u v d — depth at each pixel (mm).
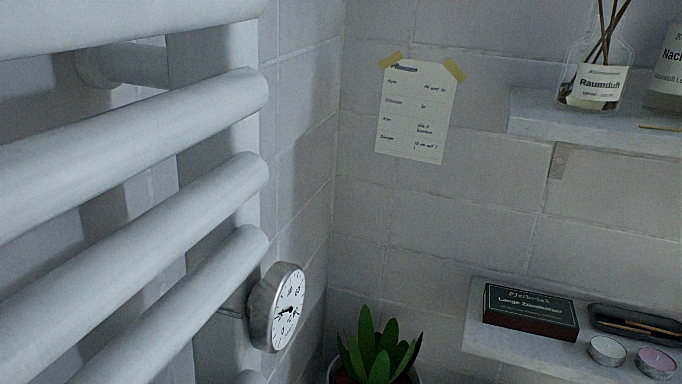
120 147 146
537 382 766
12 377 124
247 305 292
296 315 313
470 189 679
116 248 162
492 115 631
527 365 583
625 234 637
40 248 258
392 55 640
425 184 697
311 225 684
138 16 142
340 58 664
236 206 222
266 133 490
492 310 619
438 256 736
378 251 765
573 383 746
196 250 282
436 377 825
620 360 568
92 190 139
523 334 615
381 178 715
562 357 583
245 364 312
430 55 627
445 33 611
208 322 302
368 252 772
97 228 294
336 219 767
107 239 166
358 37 647
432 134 664
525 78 602
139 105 163
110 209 301
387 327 765
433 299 767
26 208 118
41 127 245
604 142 462
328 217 758
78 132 138
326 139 676
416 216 721
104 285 151
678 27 482
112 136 145
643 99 572
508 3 577
